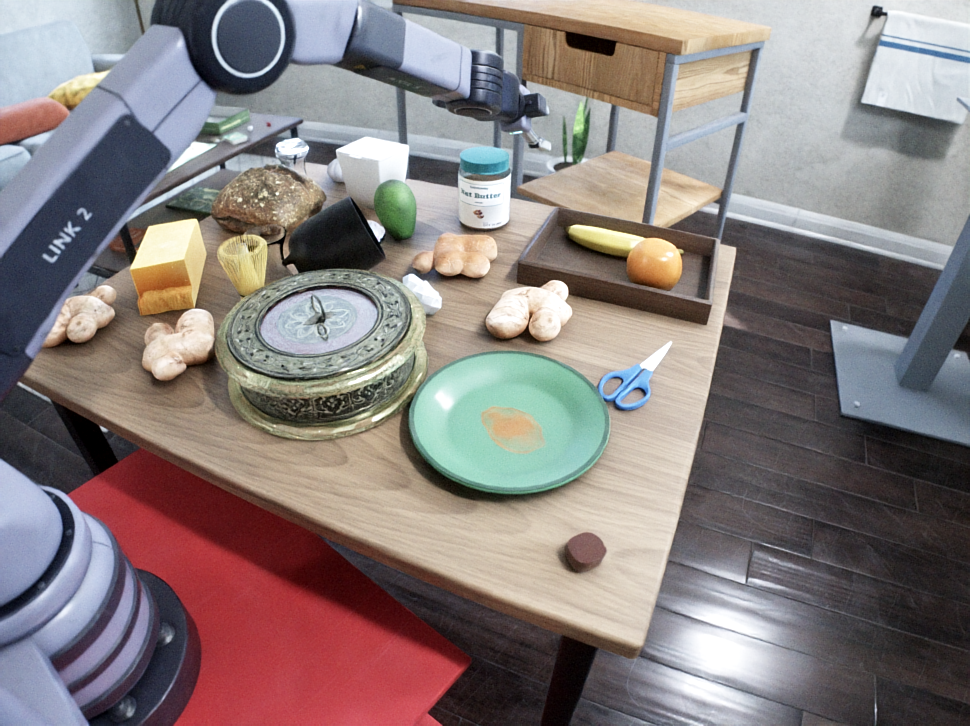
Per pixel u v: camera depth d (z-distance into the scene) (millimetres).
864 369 1873
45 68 2726
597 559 482
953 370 1873
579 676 575
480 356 680
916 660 1120
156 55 346
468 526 528
